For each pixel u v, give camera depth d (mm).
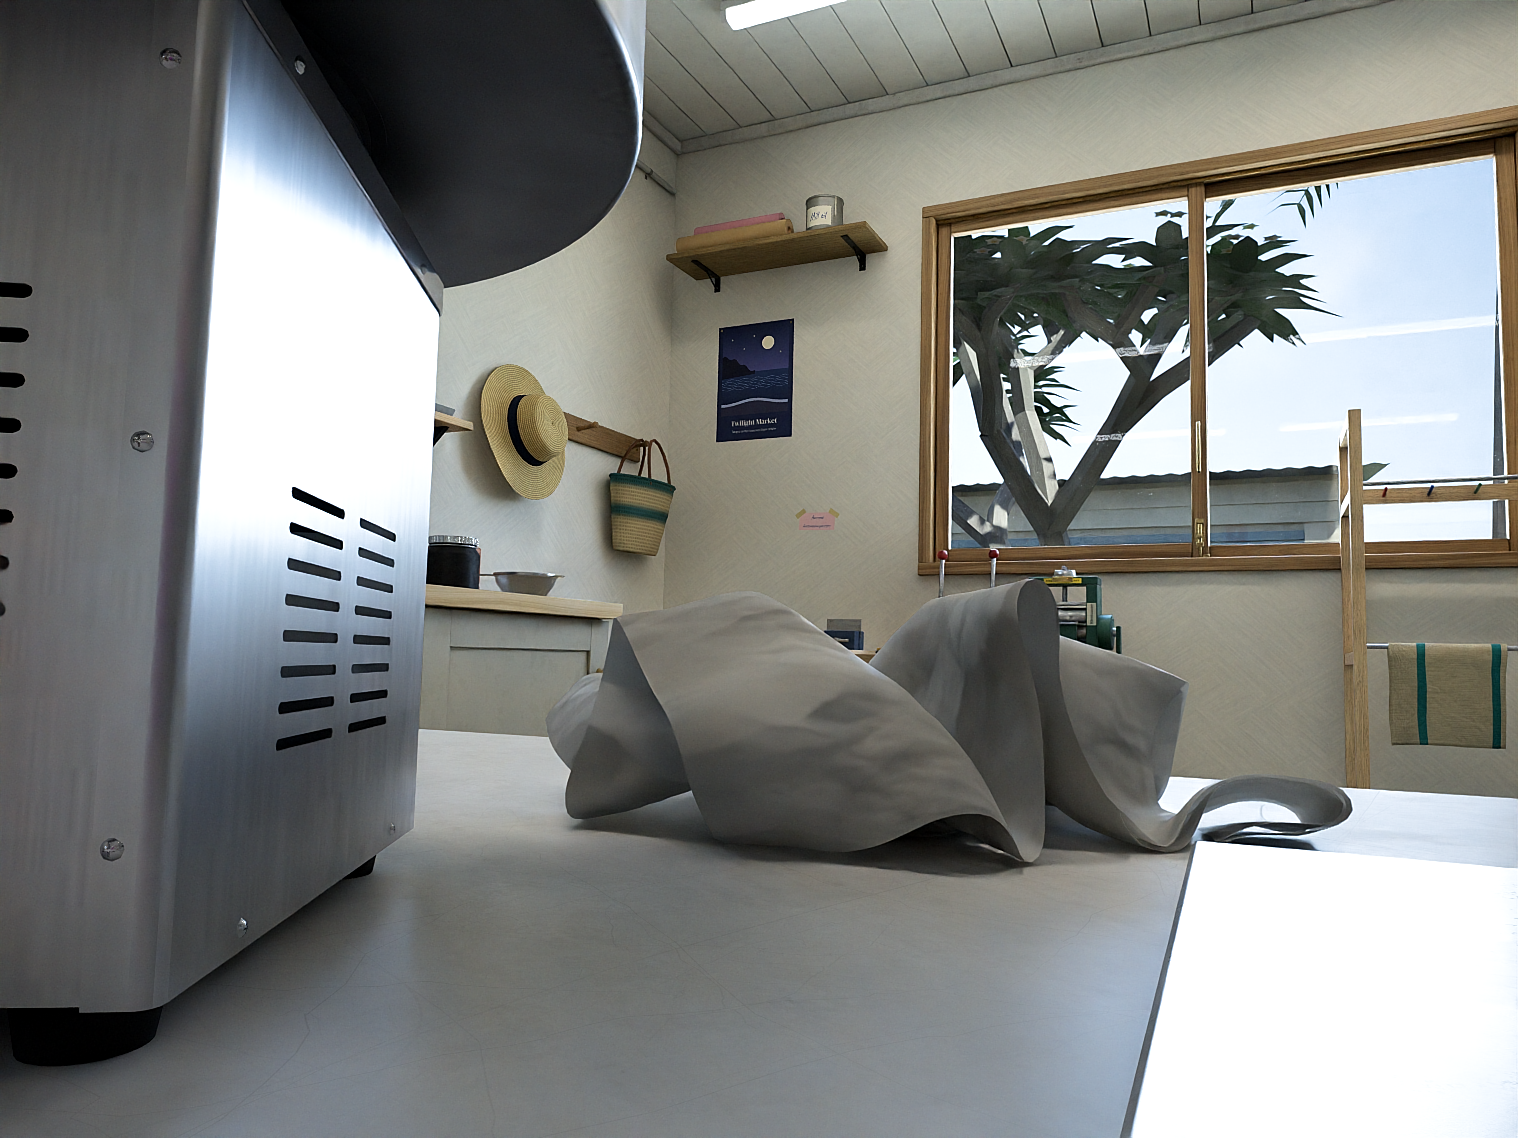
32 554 162
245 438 185
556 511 3203
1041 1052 179
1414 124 2850
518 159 285
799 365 3610
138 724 161
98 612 162
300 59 202
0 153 166
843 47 3261
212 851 176
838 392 3538
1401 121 2875
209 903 176
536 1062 170
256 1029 181
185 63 169
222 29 172
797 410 3599
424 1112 150
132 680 161
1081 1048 181
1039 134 3312
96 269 166
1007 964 231
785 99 3573
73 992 157
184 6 170
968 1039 184
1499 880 268
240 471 183
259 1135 142
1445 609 2734
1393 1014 161
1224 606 2964
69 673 161
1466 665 2418
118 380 165
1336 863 287
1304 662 2865
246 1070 164
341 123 230
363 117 263
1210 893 245
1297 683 2868
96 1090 155
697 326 3803
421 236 340
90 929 158
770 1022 191
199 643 169
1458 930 215
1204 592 2990
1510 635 2669
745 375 3698
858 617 3438
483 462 2904
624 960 227
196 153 169
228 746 182
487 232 334
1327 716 2830
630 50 240
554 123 264
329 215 227
